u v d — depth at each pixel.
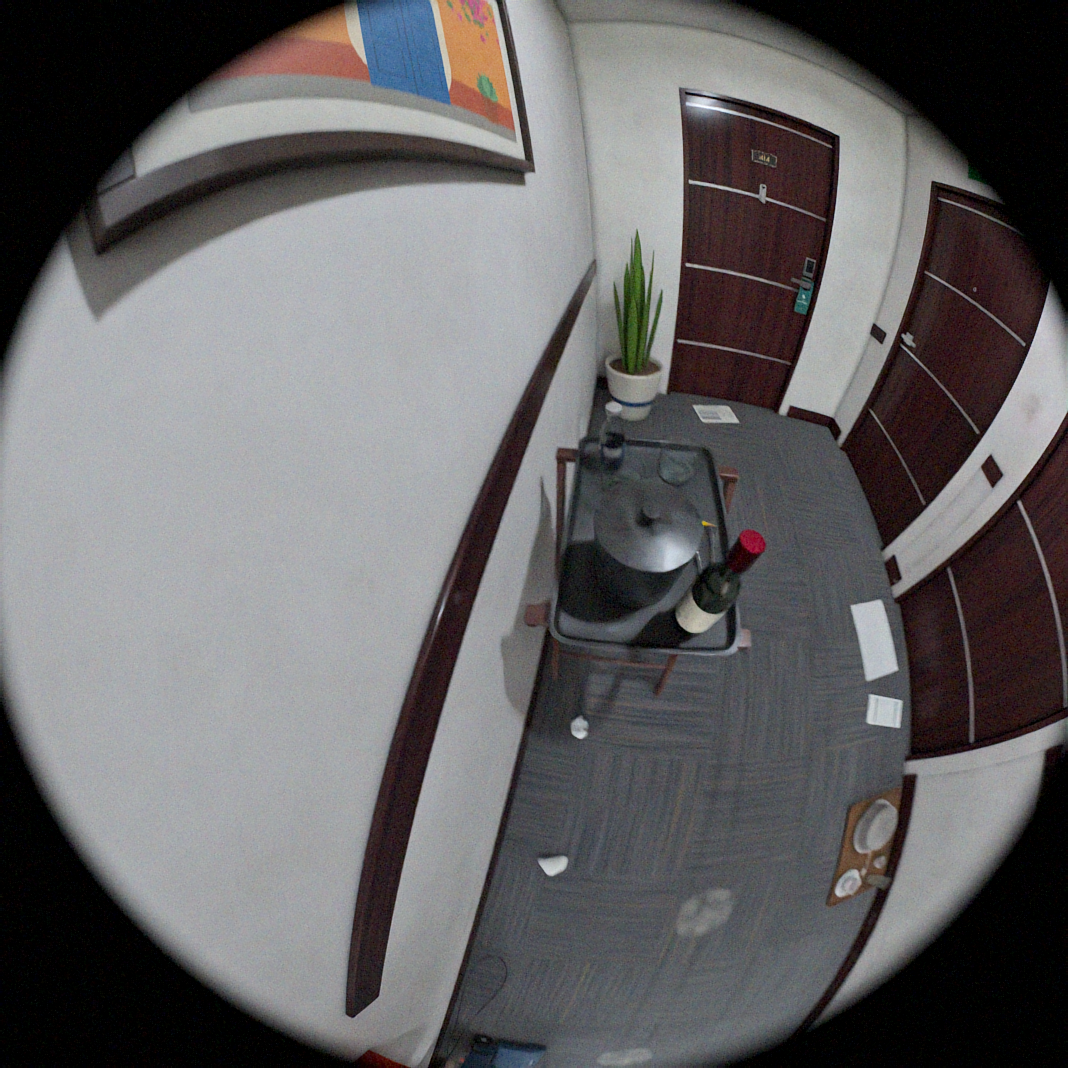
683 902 0.571
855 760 0.713
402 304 0.224
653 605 0.503
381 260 0.181
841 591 1.159
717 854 0.673
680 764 0.921
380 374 0.225
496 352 0.441
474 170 0.236
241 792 0.099
